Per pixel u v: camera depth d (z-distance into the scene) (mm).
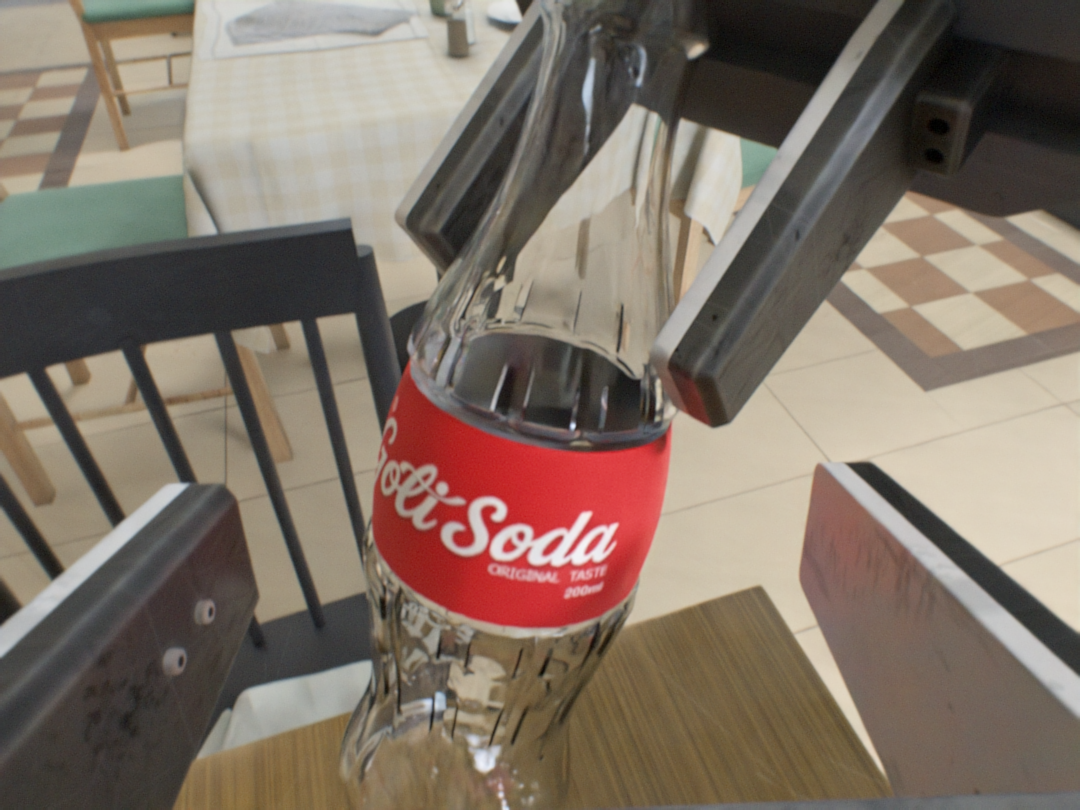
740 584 1323
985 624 61
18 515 592
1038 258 2133
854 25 116
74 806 60
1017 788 57
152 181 1485
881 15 96
